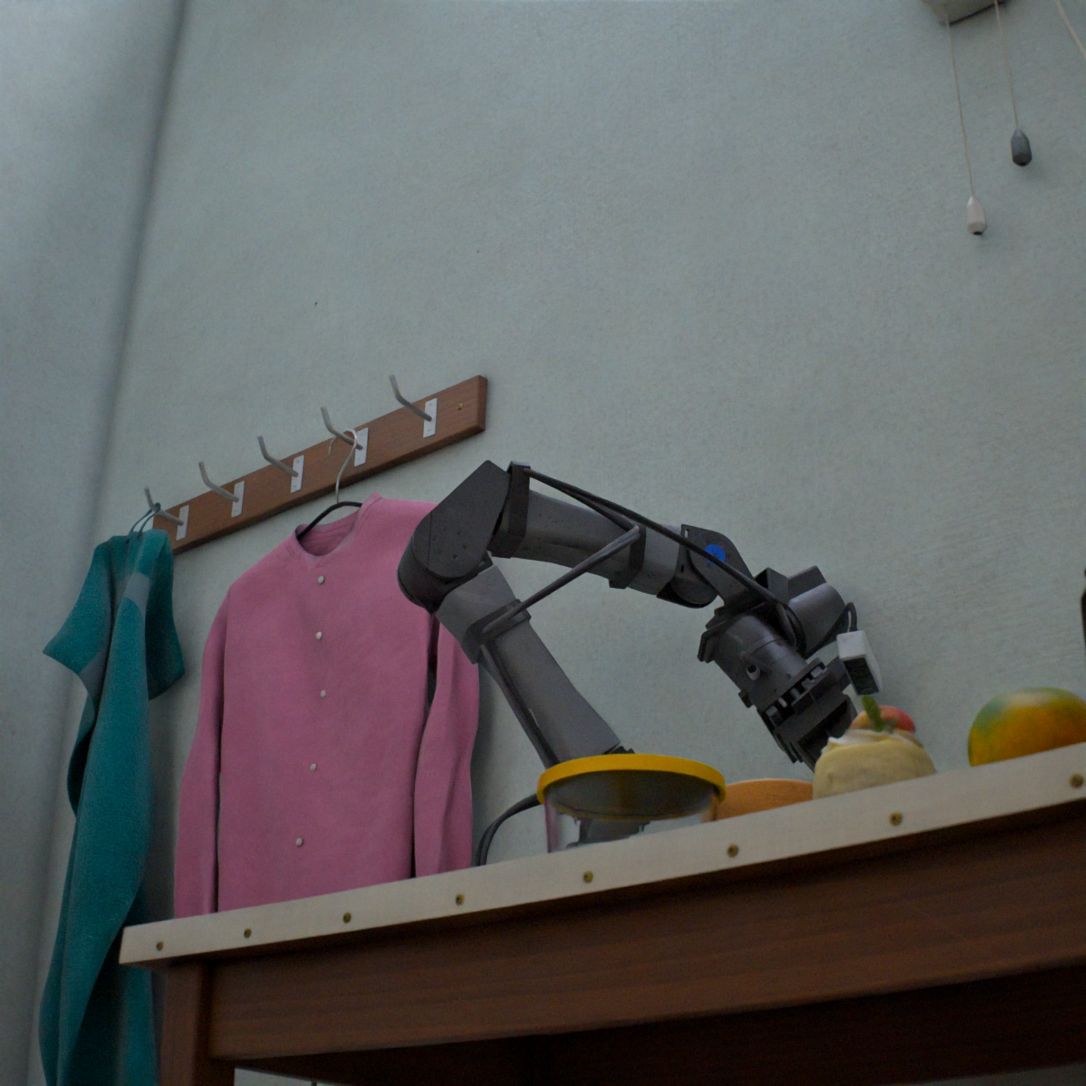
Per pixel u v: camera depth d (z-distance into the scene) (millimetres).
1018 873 899
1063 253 1611
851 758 997
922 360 1680
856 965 943
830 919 966
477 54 2384
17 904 2311
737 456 1795
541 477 1503
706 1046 1481
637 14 2178
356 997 1191
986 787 892
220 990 1290
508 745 1863
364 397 2261
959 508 1590
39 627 2479
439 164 2344
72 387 2652
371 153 2469
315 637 2057
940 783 912
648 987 1031
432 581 1467
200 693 2180
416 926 1155
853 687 1531
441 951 1154
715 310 1893
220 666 2166
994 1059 1299
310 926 1195
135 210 2863
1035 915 883
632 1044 1534
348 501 2113
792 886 991
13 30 2732
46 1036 2062
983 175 1710
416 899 1137
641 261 2001
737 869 993
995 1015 1314
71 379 2655
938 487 1614
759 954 988
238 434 2430
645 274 1989
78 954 2021
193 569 2385
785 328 1815
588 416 1966
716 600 1744
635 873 1024
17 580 2469
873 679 1516
